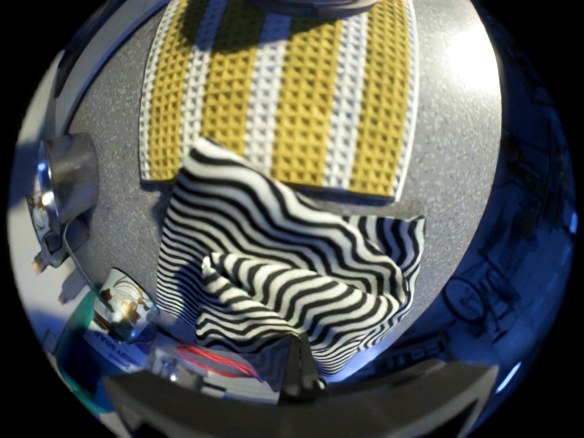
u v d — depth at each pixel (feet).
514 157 1.880
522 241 3.171
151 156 0.244
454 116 0.201
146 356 0.537
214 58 0.179
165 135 0.231
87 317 0.289
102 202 0.299
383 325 0.418
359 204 0.287
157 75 0.180
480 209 0.278
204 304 0.343
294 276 0.302
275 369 0.315
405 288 0.304
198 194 0.234
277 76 0.198
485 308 2.364
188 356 0.771
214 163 0.202
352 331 0.282
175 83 0.192
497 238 3.823
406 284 0.309
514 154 1.832
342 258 0.306
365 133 0.228
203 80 0.196
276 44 0.173
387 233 0.292
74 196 0.184
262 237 0.293
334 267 0.328
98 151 0.237
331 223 0.260
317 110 0.219
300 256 0.316
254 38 0.167
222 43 0.167
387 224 0.284
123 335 0.293
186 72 0.186
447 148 0.231
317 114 0.222
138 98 0.200
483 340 5.444
